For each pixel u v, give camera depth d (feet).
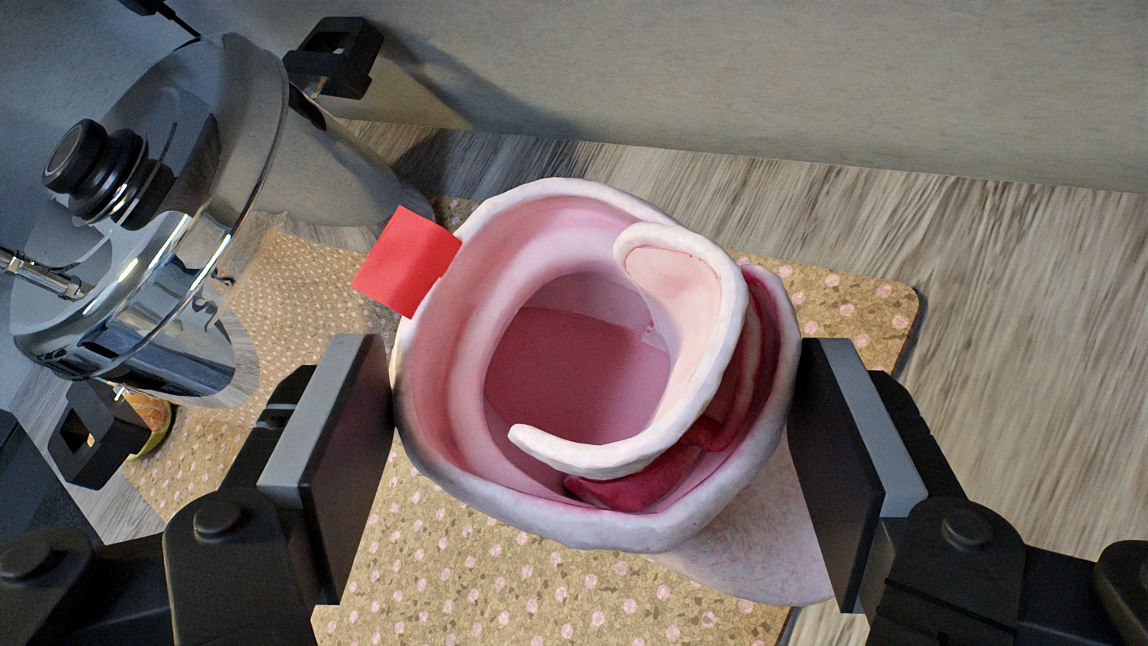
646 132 1.676
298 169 1.490
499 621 1.304
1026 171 1.191
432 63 1.874
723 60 1.297
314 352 1.584
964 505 0.299
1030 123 1.090
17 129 2.928
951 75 1.075
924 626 0.254
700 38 1.270
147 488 2.147
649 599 1.168
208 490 1.971
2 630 0.254
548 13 1.419
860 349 1.148
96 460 1.571
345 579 0.361
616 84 1.543
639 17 1.297
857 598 0.342
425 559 1.456
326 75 1.679
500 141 1.923
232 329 1.470
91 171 1.479
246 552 0.281
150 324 1.371
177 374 1.513
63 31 2.959
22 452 9.671
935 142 1.231
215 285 1.405
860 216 1.260
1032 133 1.107
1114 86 0.959
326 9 1.874
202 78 1.506
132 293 1.327
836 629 1.018
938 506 0.299
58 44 2.957
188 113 1.464
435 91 2.032
